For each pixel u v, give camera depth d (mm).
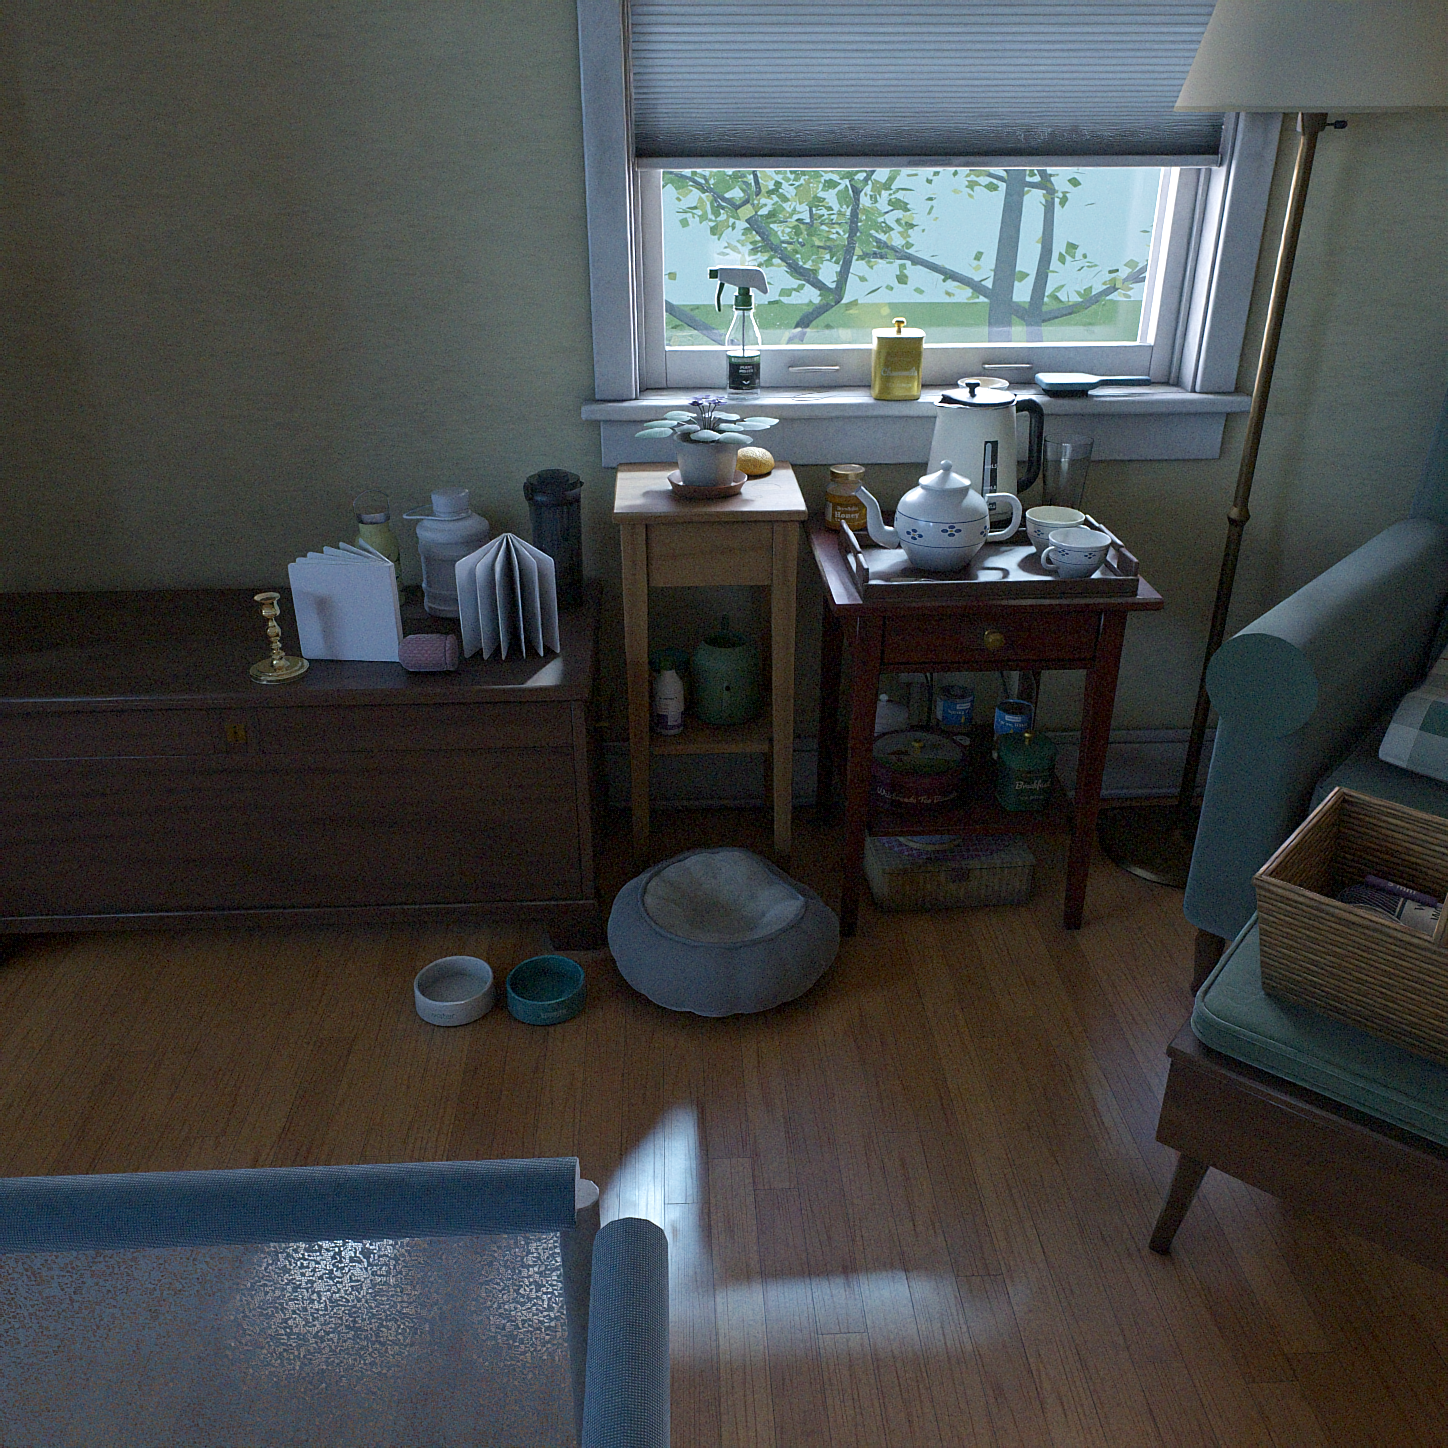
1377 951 1242
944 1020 1895
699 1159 1648
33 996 1951
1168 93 1973
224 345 2058
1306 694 1629
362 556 1900
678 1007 1873
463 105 1918
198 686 1831
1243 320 2099
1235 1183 1609
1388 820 1435
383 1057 1825
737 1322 1428
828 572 1909
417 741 1871
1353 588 1795
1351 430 2210
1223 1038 1333
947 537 1838
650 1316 609
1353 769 1735
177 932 2100
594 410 2086
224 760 1870
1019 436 2171
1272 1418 1323
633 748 2034
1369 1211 1292
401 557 2233
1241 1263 1499
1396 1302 1450
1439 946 1191
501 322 2063
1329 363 2156
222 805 1904
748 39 1916
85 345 2048
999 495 1889
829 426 2148
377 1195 676
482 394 2113
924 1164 1639
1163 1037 1860
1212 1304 1448
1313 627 1672
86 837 1918
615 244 2000
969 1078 1783
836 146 1985
